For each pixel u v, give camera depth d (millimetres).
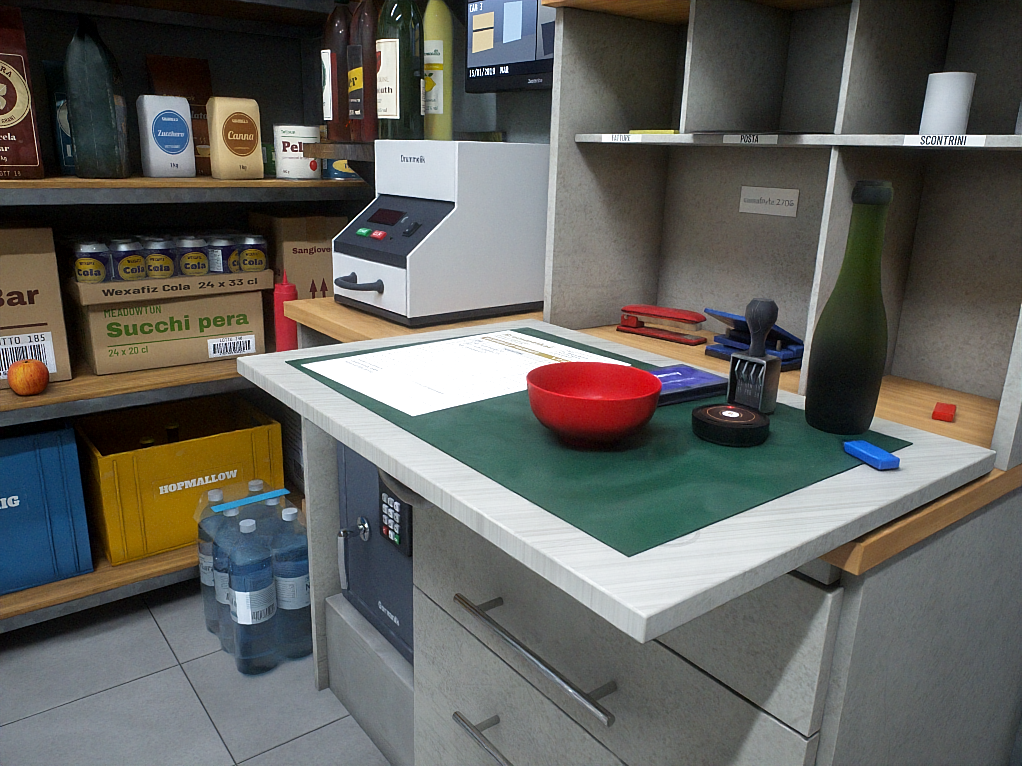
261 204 2099
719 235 1136
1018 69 809
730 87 958
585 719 817
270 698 1502
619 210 1153
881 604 589
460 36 1572
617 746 782
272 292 1916
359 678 1399
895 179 860
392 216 1210
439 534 1005
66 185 1426
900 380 941
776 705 616
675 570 450
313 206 2178
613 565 454
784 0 930
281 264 1835
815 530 504
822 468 601
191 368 1719
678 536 488
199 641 1667
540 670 792
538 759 900
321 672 1516
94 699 1486
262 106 2039
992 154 840
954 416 813
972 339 884
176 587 1866
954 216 879
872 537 547
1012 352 653
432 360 874
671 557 465
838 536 515
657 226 1210
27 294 1524
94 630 1695
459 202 1128
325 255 1877
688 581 439
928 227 903
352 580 1439
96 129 1528
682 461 607
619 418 595
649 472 584
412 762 1274
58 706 1467
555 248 1096
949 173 877
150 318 1674
